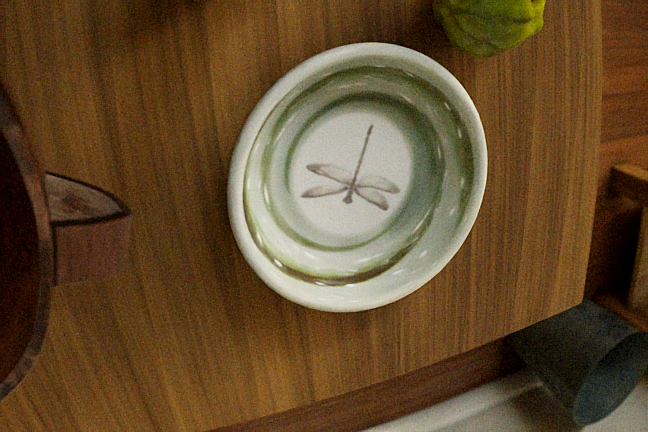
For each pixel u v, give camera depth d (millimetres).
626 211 1520
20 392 181
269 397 223
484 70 203
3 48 140
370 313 225
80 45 150
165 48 160
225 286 197
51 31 144
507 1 156
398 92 182
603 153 1393
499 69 205
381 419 1444
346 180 189
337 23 177
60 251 101
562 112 224
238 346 208
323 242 194
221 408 217
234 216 164
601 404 1294
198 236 187
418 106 186
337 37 179
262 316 207
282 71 177
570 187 242
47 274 96
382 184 195
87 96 156
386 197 198
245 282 200
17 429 186
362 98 180
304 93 168
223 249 192
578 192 245
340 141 184
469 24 163
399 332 234
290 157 179
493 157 219
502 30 162
